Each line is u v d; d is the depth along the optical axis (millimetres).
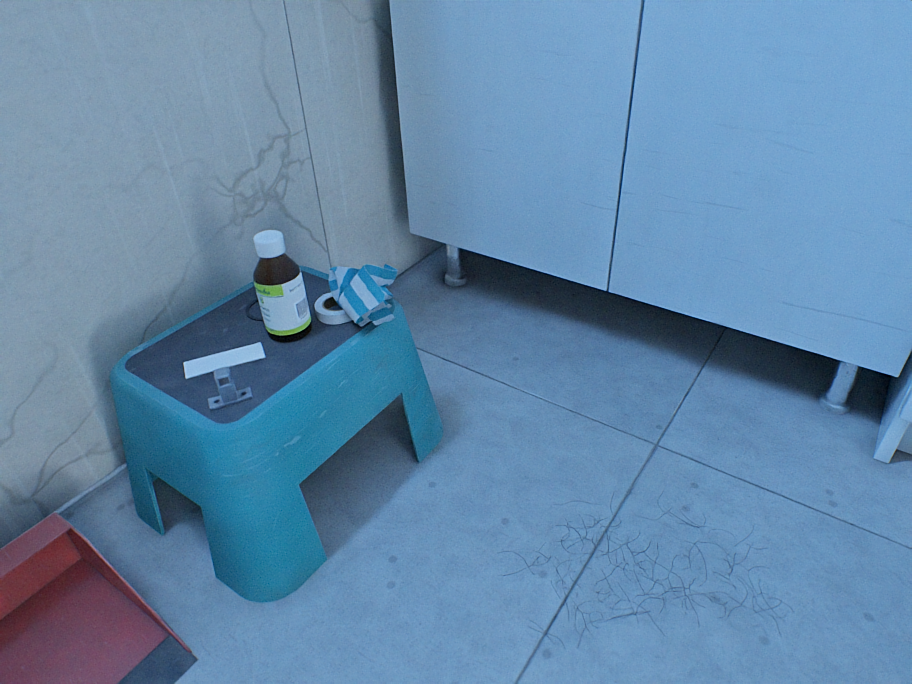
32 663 654
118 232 768
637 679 623
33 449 766
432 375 1017
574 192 919
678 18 726
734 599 688
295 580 711
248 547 670
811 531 754
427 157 1045
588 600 693
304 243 1032
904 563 715
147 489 750
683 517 777
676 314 1132
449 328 1122
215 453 618
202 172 837
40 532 689
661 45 751
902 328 756
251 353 710
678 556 733
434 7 898
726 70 725
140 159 763
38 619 694
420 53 951
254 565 681
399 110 1029
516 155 944
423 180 1076
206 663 652
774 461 845
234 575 698
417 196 1103
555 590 701
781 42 680
